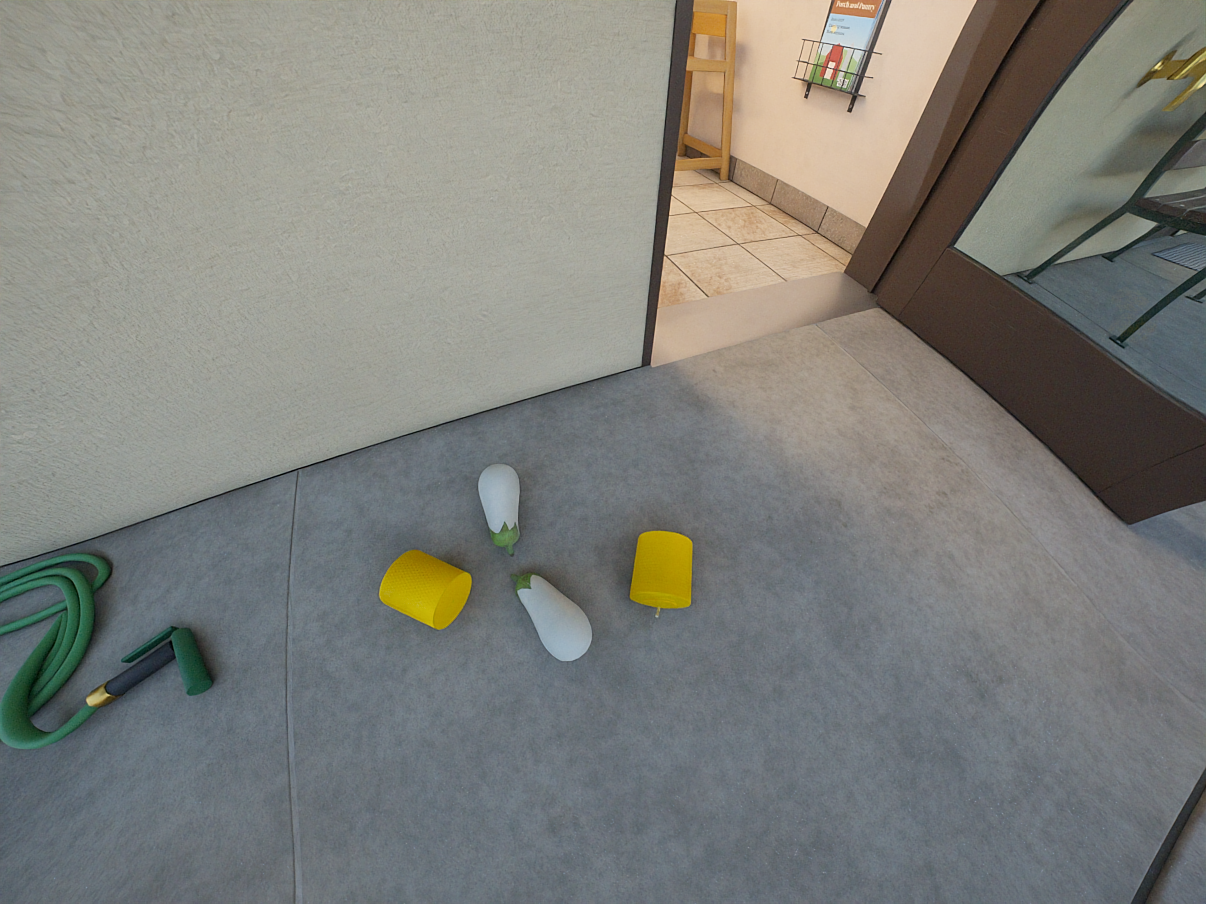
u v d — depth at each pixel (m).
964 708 0.484
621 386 0.872
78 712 0.413
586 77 0.415
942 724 0.474
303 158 0.363
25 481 0.462
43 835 0.363
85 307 0.354
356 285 0.503
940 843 0.386
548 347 0.751
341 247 0.455
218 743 0.428
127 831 0.364
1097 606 0.566
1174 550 0.631
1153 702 0.469
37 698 0.427
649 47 0.410
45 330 0.351
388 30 0.309
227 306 0.440
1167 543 0.641
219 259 0.395
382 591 0.501
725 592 0.596
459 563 0.613
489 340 0.678
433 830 0.400
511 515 0.620
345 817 0.398
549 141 0.460
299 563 0.598
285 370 0.549
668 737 0.475
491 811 0.418
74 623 0.479
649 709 0.496
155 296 0.386
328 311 0.512
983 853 0.376
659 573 0.520
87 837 0.361
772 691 0.510
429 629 0.549
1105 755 0.431
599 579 0.605
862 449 0.780
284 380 0.561
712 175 1.846
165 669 0.475
